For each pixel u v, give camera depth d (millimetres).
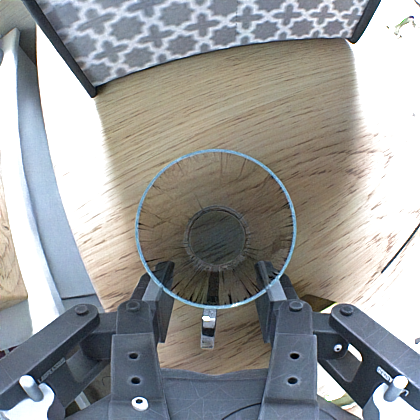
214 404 51
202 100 213
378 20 237
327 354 82
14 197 215
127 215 195
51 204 315
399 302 170
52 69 235
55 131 215
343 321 78
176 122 209
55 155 210
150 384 51
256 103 210
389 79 214
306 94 211
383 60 220
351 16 178
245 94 212
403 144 198
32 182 283
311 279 180
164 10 151
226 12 167
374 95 209
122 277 186
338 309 85
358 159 196
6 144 230
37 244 215
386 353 58
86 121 215
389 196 189
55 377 60
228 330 176
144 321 83
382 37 229
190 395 54
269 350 171
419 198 187
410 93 210
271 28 193
